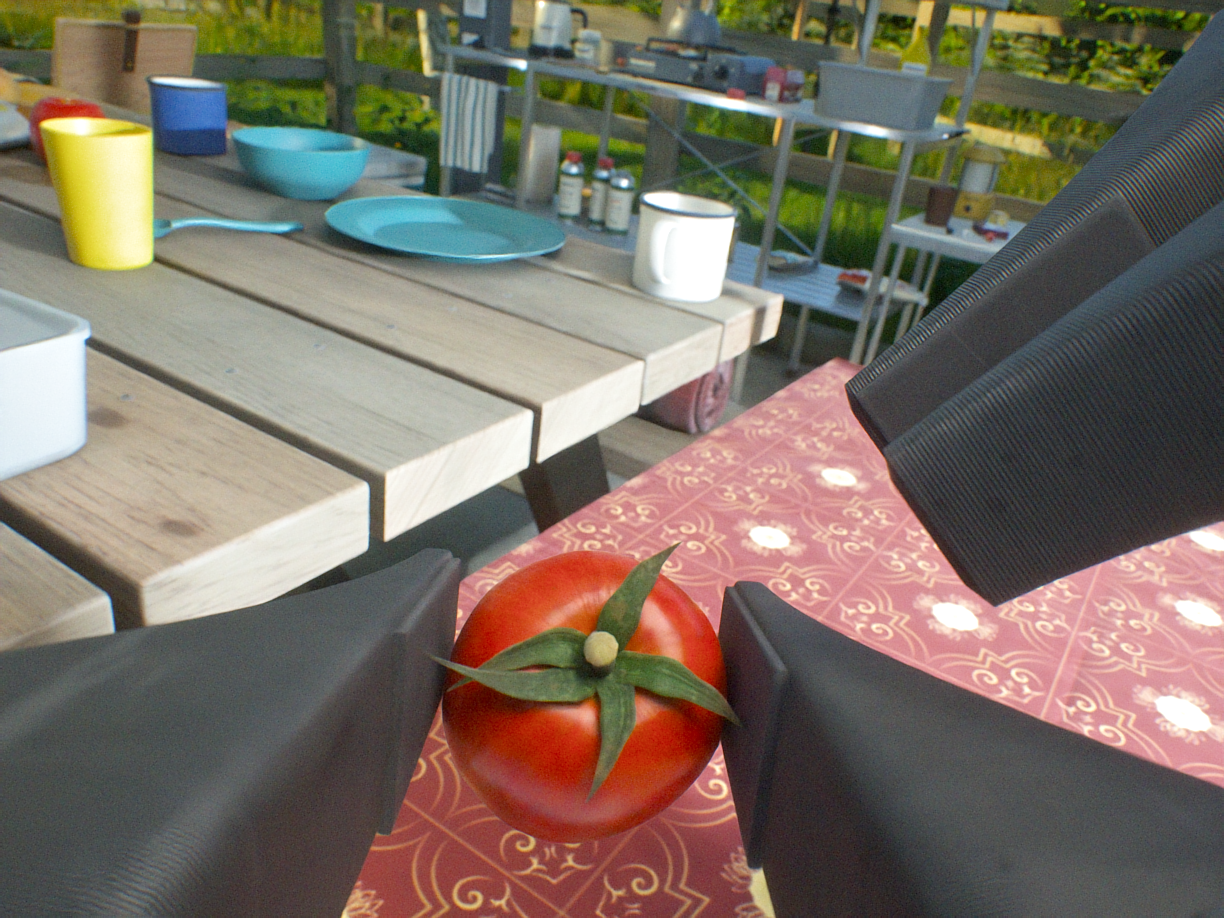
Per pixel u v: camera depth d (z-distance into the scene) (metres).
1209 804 0.056
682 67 2.452
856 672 0.076
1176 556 0.556
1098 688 0.428
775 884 0.074
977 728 0.066
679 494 0.546
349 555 0.474
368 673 0.069
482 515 1.911
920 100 2.101
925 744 0.061
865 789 0.057
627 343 0.709
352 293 0.732
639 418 1.334
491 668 0.086
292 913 0.054
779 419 0.669
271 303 0.696
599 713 0.087
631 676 0.089
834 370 0.781
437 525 1.854
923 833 0.050
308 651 0.067
